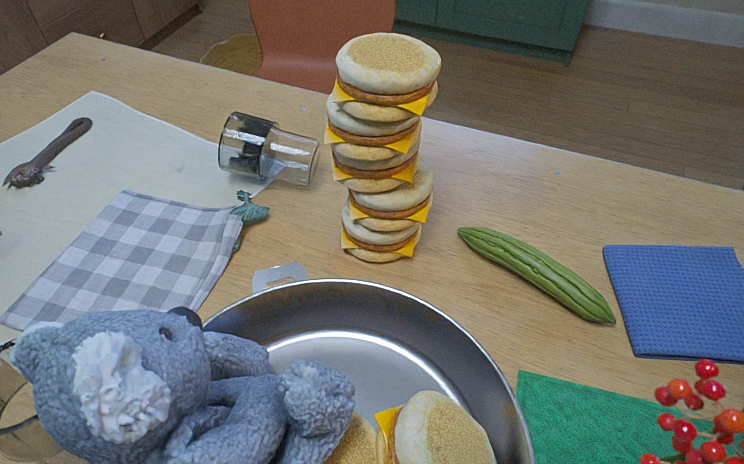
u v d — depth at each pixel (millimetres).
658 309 567
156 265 618
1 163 750
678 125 1963
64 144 766
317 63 1437
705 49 2309
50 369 318
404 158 543
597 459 470
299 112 827
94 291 595
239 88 874
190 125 808
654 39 2375
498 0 2150
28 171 711
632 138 1918
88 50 957
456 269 617
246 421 374
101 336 298
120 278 606
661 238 645
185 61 931
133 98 857
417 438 393
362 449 424
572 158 746
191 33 2472
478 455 418
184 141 779
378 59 472
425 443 393
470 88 2147
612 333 558
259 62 2053
